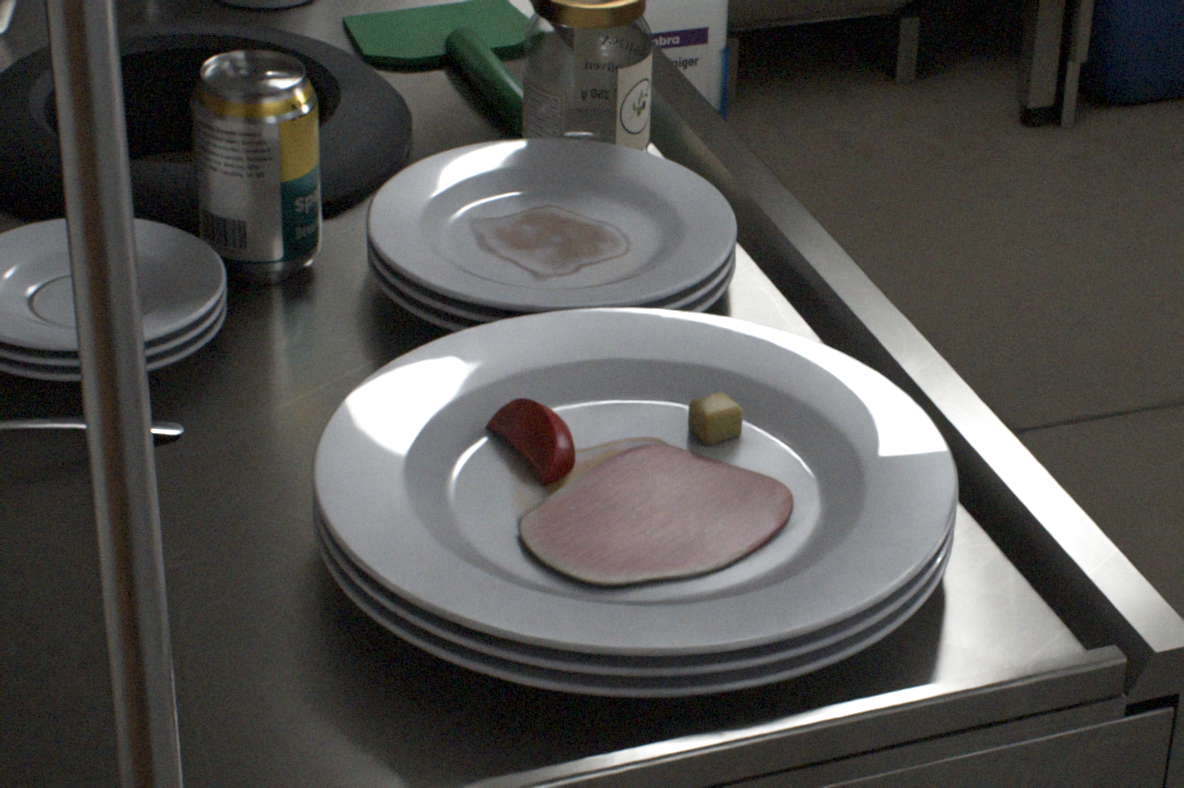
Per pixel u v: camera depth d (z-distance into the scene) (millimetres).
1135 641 1318
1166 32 3928
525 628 1250
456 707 1275
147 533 1054
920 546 1324
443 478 1376
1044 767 1313
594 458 1401
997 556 1404
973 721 1280
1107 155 3842
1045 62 3850
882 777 1274
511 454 1401
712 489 1380
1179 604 2953
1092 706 1306
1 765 1221
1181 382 3340
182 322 1473
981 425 1465
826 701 1295
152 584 1063
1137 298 3507
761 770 1243
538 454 1384
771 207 1656
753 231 1654
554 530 1341
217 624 1316
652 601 1300
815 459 1411
